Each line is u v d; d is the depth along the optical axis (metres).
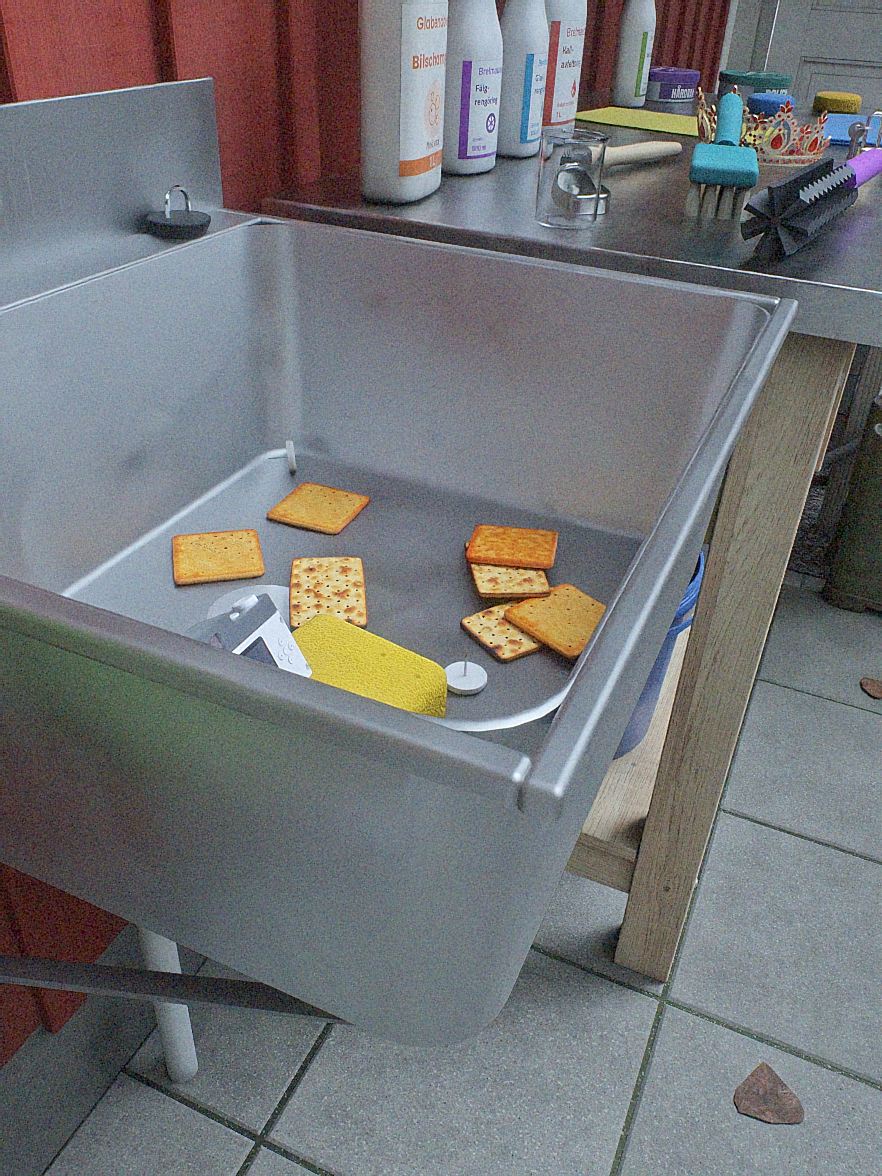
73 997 0.929
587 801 0.484
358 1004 0.399
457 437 0.801
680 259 0.743
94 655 0.315
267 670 0.298
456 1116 1.059
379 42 0.786
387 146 0.827
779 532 0.846
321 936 0.380
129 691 0.341
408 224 0.814
